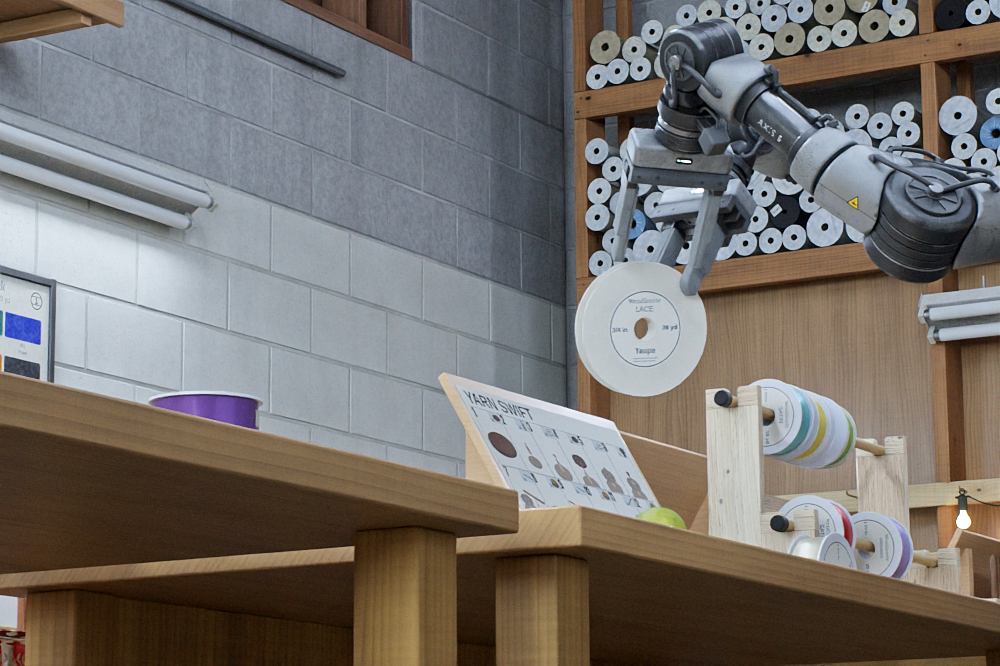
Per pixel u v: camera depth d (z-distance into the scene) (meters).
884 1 8.349
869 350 8.319
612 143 9.315
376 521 2.114
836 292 8.405
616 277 3.130
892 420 8.245
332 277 8.068
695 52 2.946
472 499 2.136
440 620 2.154
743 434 3.850
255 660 2.840
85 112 7.136
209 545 2.257
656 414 8.650
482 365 8.773
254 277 7.722
